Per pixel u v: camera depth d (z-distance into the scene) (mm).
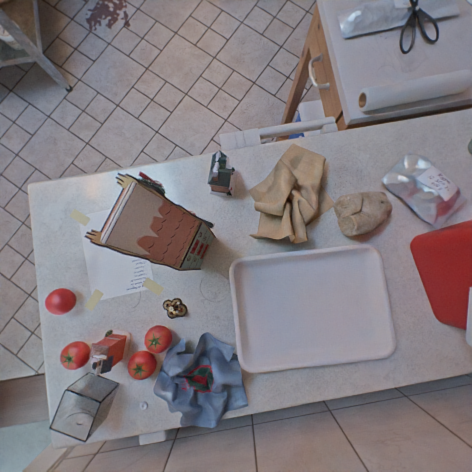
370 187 588
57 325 557
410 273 566
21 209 1474
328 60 686
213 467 519
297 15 1604
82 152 1511
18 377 1376
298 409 664
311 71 714
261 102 1542
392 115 625
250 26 1597
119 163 1503
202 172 593
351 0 641
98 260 571
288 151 585
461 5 638
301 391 540
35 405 1352
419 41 628
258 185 576
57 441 531
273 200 546
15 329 1401
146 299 562
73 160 1508
